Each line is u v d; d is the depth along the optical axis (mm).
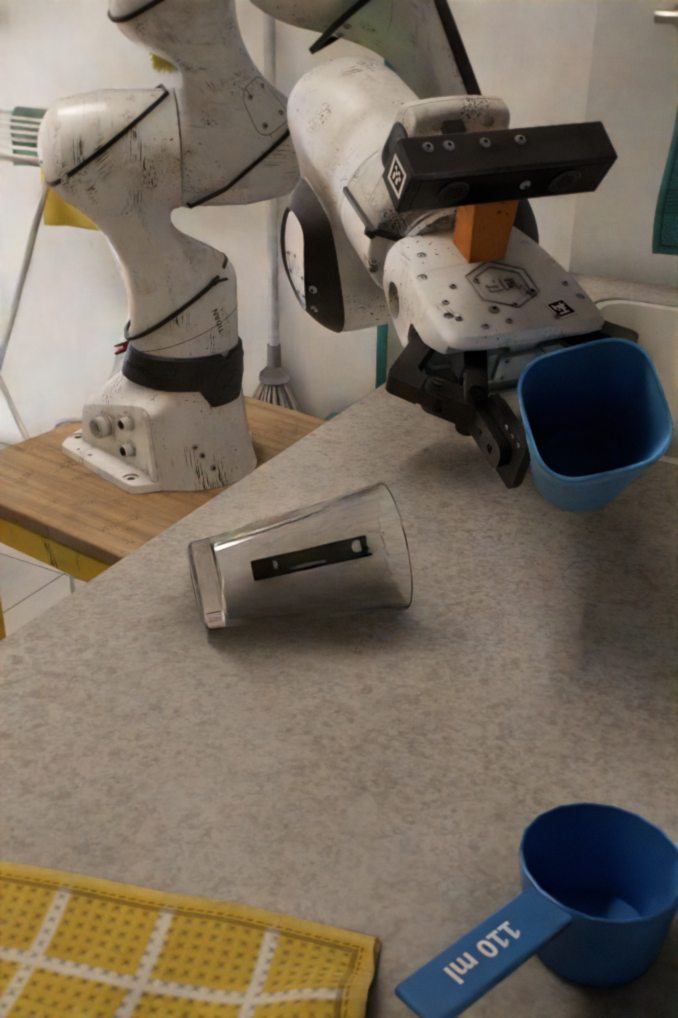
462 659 647
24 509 1129
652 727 593
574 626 680
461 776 556
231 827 522
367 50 2183
